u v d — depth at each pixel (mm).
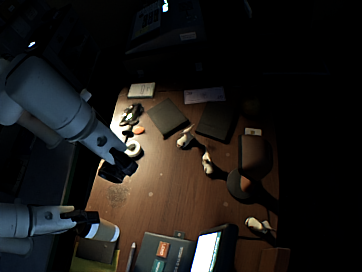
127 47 799
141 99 784
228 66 590
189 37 601
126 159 344
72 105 301
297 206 742
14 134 2009
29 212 440
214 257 231
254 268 317
